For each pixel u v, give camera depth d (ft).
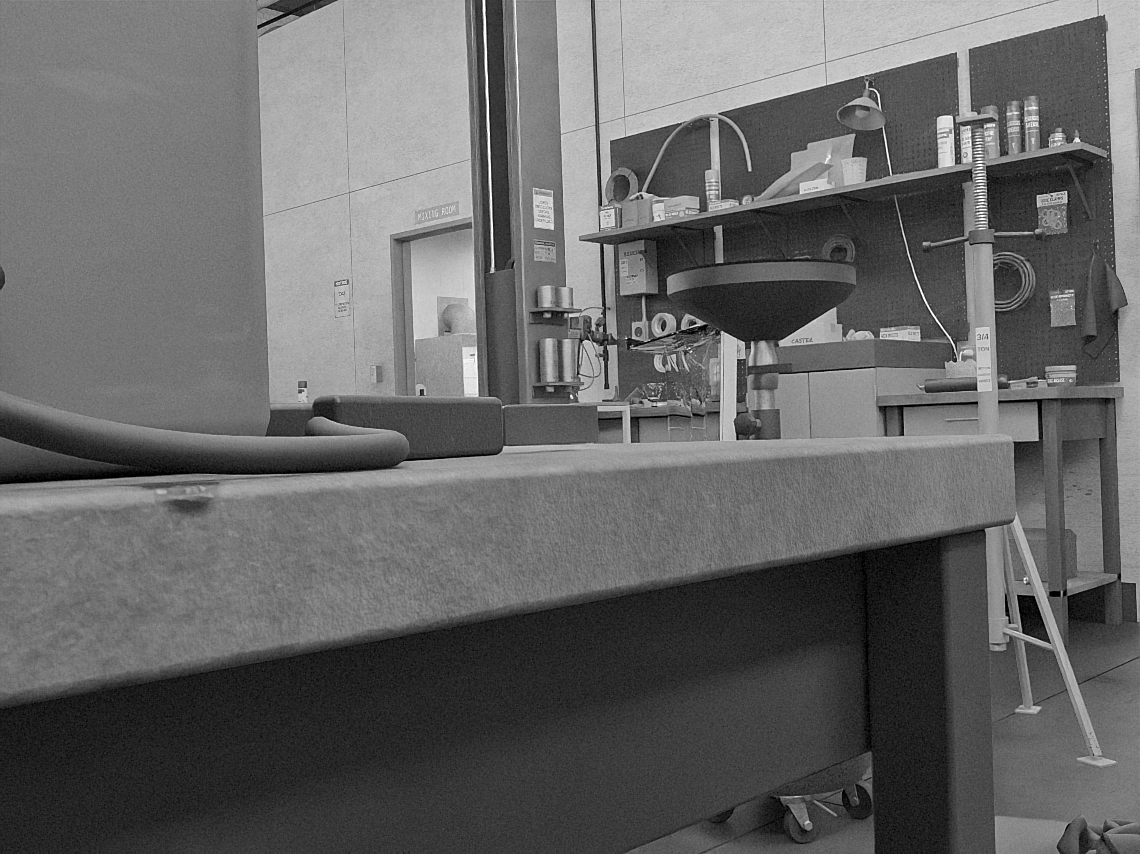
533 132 14.109
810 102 18.206
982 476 1.671
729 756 1.524
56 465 1.003
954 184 16.642
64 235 0.995
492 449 1.486
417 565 0.960
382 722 1.141
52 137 0.990
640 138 20.546
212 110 1.096
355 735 1.119
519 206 13.956
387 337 25.636
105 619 0.776
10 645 0.733
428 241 36.567
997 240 16.236
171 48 1.068
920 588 1.686
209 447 0.871
